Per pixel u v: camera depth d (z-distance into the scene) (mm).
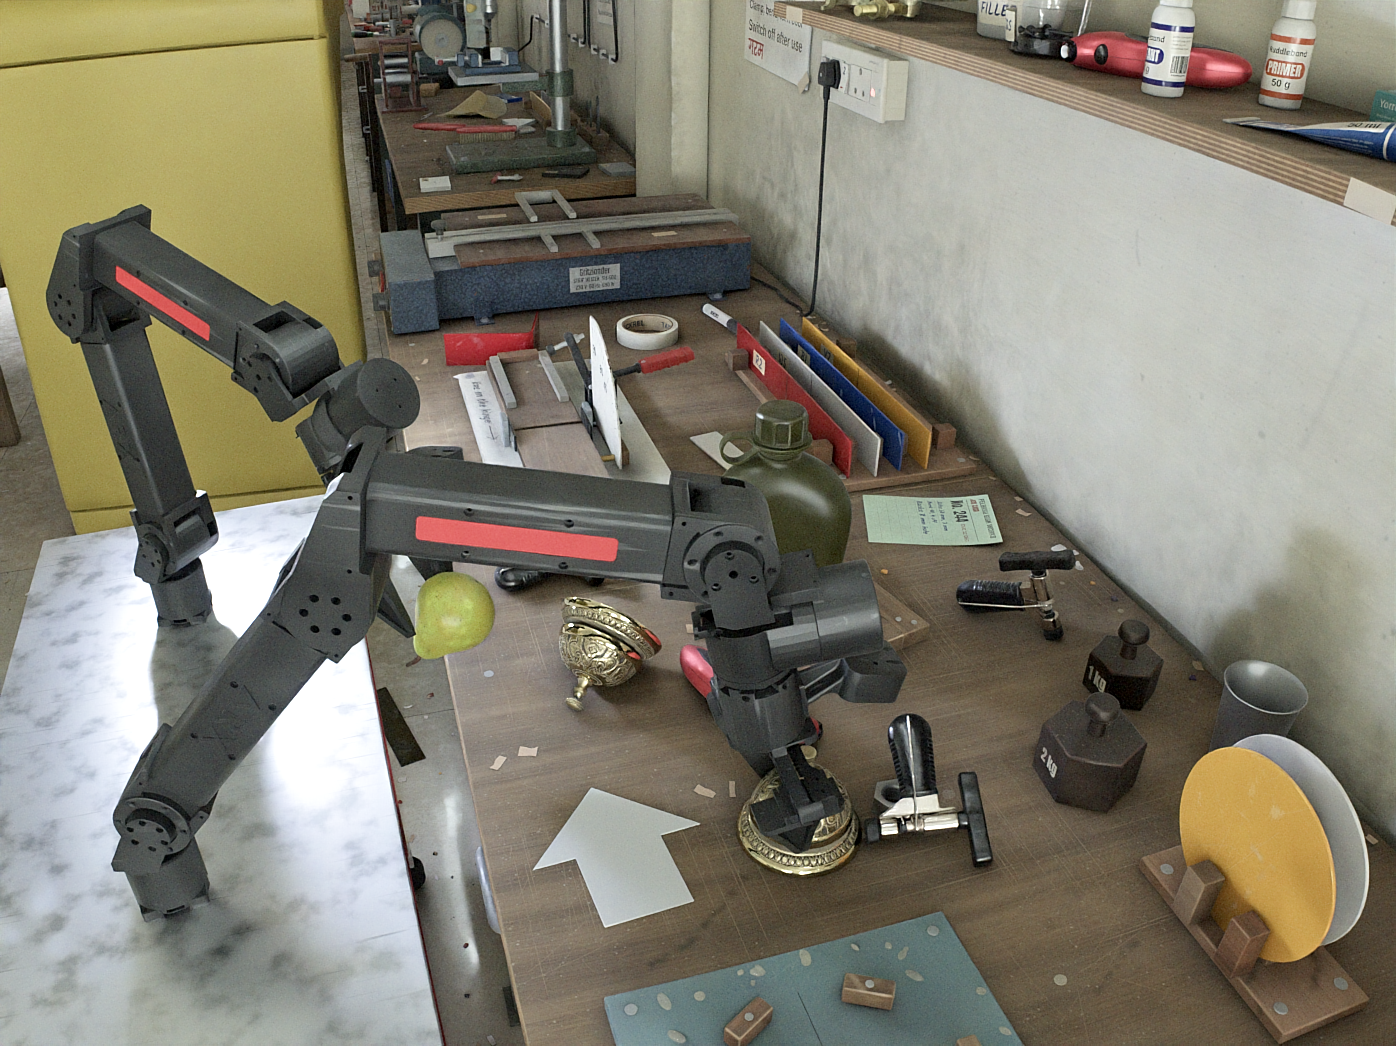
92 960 791
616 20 2824
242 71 2264
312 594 669
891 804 855
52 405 2528
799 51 1743
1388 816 835
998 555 1193
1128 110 734
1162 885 783
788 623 709
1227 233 928
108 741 1004
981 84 1266
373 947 815
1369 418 809
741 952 754
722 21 2074
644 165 2476
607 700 988
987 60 892
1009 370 1315
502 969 1659
